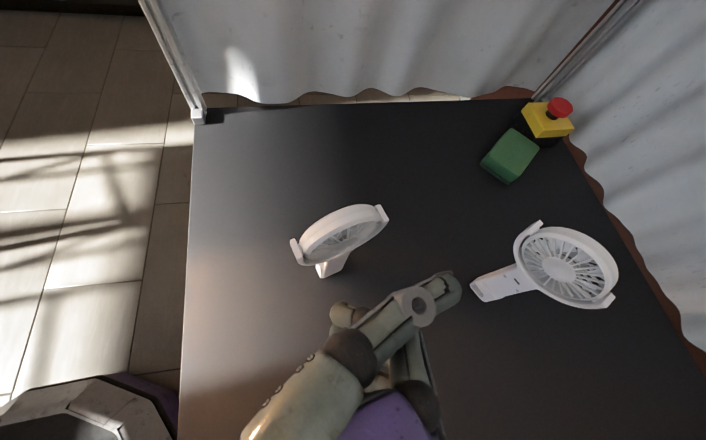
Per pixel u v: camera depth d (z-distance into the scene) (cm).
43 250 101.3
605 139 53.0
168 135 128.0
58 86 131.4
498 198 49.3
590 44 49.1
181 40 41.7
